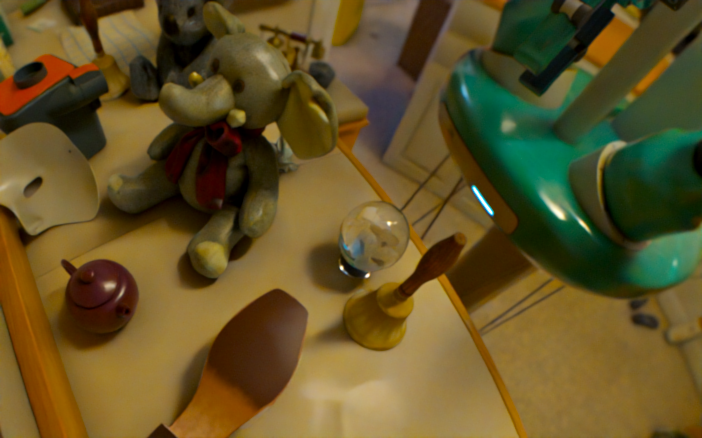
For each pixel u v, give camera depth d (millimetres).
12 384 317
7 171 375
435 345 339
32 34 534
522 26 220
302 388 361
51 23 529
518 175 295
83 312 346
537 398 1052
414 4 1331
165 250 406
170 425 359
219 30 238
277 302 300
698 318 743
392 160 1220
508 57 259
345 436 347
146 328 398
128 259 413
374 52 1334
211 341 383
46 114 340
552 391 1040
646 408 927
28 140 350
